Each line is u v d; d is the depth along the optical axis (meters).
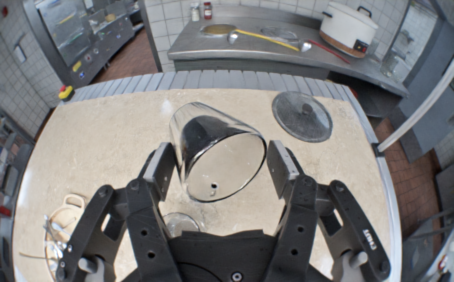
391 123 1.597
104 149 0.396
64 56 1.183
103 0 2.074
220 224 0.301
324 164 0.367
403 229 0.785
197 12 0.847
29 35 0.513
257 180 0.351
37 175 0.331
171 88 0.528
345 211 0.052
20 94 0.915
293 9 0.852
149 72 2.078
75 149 0.395
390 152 1.321
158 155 0.090
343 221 0.051
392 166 1.215
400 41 1.528
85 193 0.321
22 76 0.867
